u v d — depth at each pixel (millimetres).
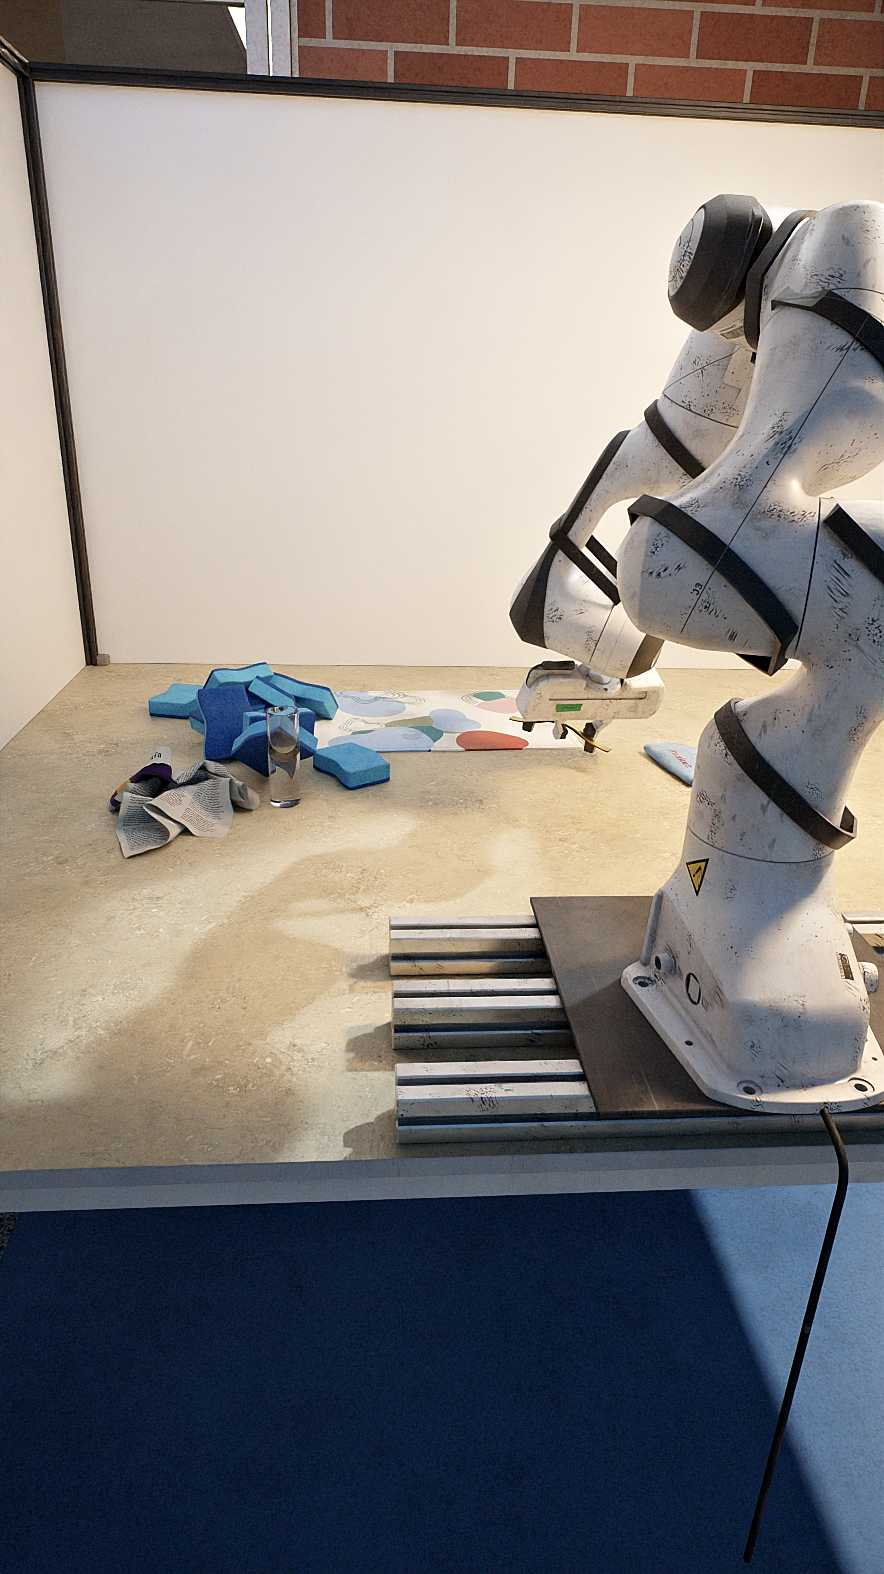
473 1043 765
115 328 1557
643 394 1656
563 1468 1081
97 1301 1259
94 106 1439
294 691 1463
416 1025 763
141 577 1715
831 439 644
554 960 807
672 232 1561
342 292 1561
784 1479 1077
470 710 1566
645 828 1167
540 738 1450
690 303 789
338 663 1803
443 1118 669
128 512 1670
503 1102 658
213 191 1493
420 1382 1170
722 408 897
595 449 1685
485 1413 1137
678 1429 1126
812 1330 1251
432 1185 681
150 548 1697
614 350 1625
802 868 683
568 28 1543
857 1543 1019
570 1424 1128
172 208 1498
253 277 1543
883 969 809
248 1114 691
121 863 1042
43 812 1157
